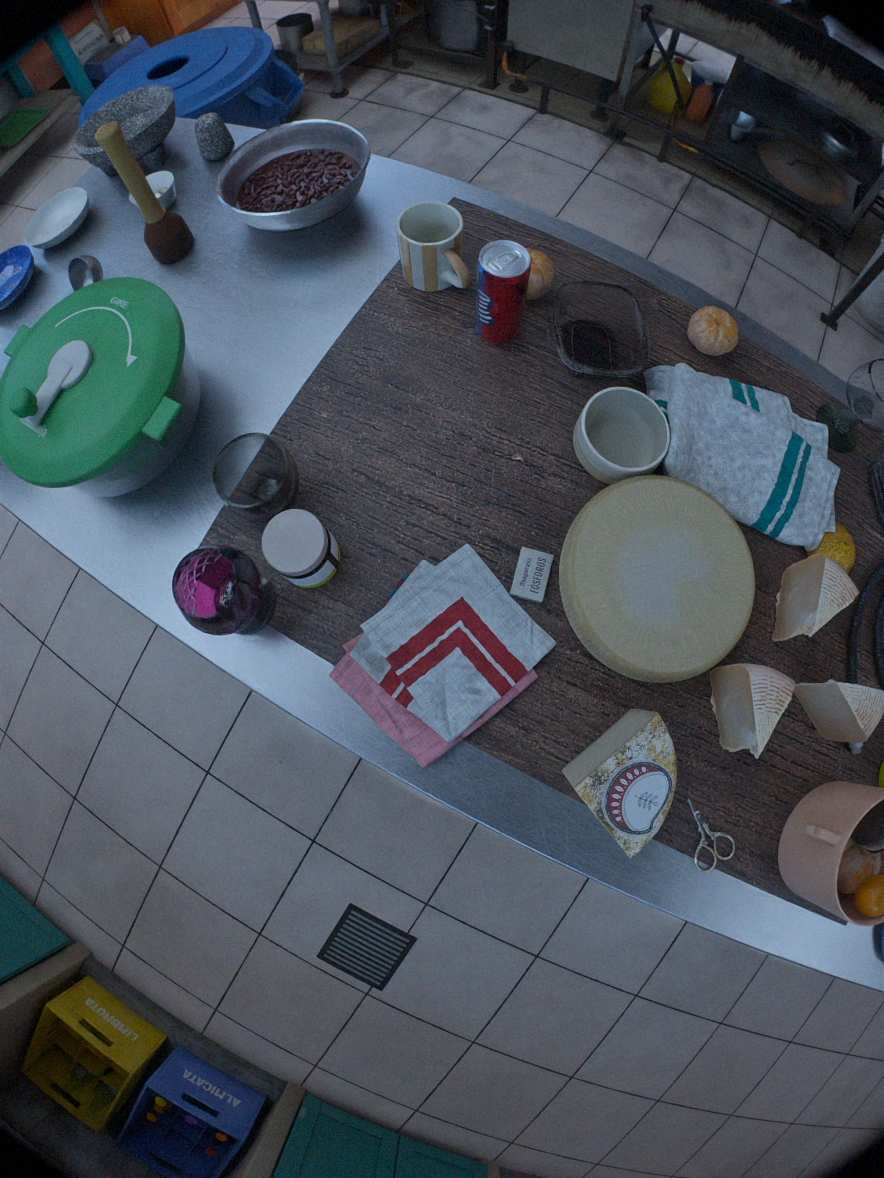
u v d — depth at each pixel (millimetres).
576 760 641
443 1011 1422
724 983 1415
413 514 700
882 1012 1357
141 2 1702
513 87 1912
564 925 1460
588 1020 1410
